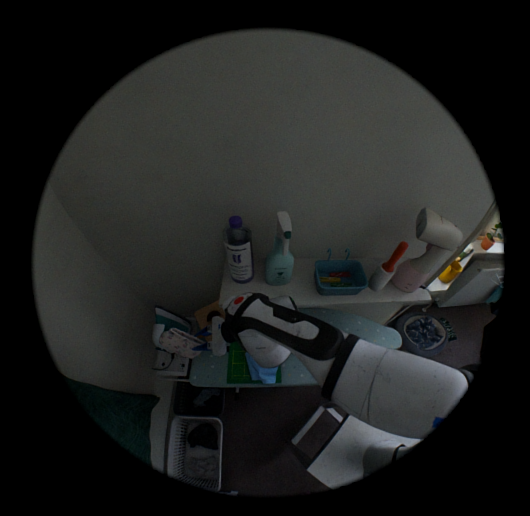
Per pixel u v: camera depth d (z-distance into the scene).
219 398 1.459
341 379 0.257
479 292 1.609
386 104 0.373
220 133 0.422
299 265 0.735
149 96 0.352
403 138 0.426
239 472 1.159
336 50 0.300
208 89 0.354
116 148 0.427
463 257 1.066
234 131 0.420
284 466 1.190
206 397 1.441
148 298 0.975
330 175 0.505
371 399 0.227
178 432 1.196
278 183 0.521
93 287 0.681
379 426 0.222
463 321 1.843
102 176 0.478
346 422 0.690
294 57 0.315
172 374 0.826
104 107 0.350
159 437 1.040
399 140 0.431
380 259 0.760
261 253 0.733
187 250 0.711
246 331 0.385
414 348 1.592
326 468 0.594
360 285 0.652
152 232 0.640
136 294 0.944
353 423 0.686
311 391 1.504
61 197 0.510
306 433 1.324
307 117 0.400
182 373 0.831
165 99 0.361
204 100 0.369
